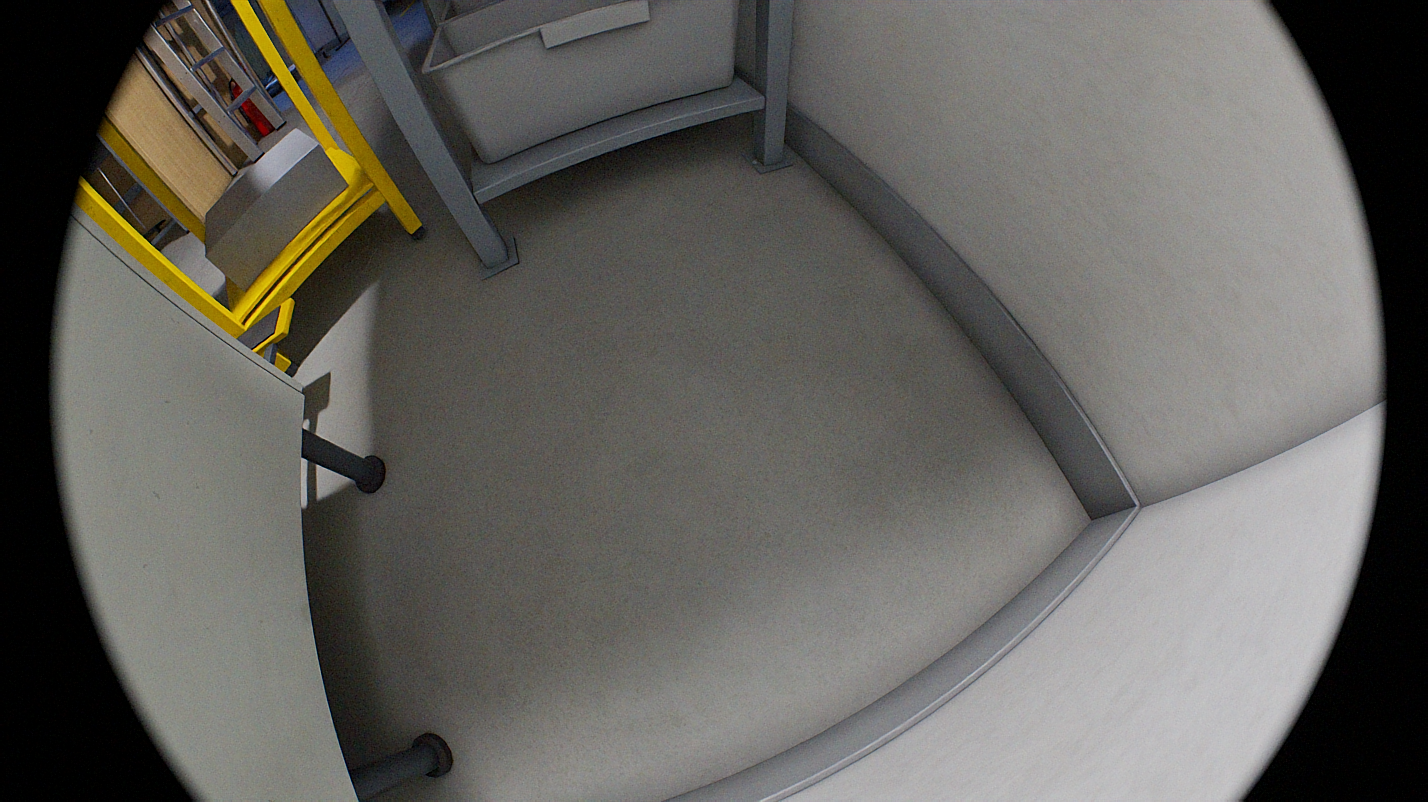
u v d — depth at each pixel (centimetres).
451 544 41.1
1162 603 17.0
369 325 56.9
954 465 43.4
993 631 31.7
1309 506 9.8
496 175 49.7
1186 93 15.1
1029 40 24.8
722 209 63.4
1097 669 17.0
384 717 30.9
